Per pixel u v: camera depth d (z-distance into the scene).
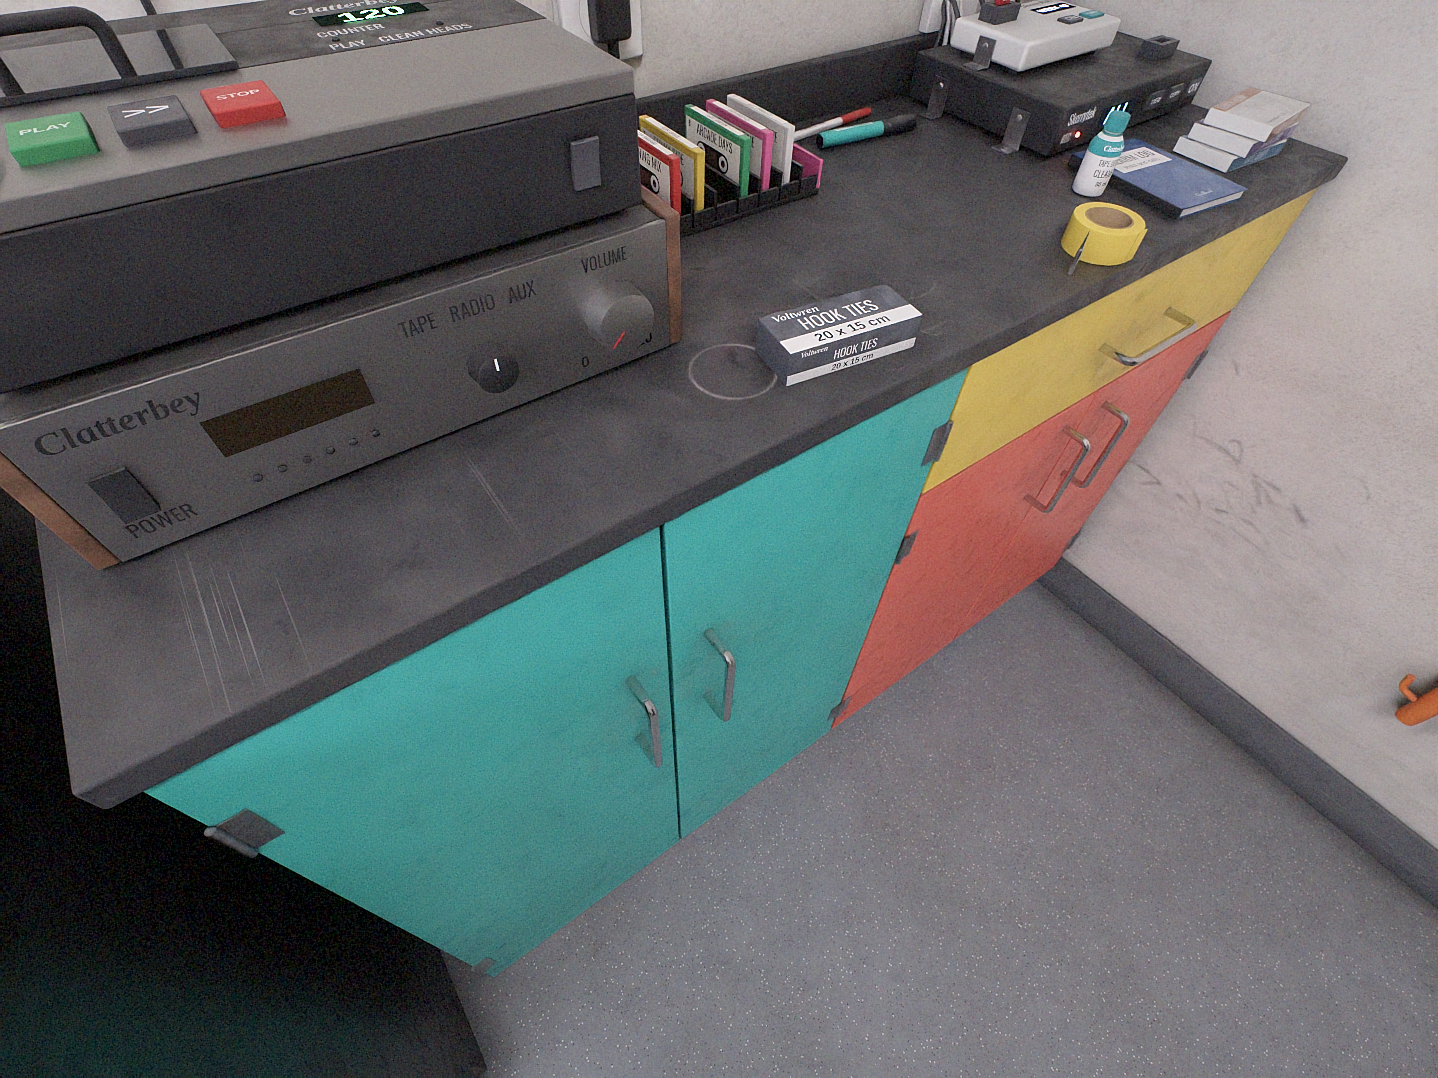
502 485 0.443
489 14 0.449
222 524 0.417
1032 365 0.670
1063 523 1.222
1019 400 0.710
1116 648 1.419
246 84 0.343
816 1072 0.969
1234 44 0.855
